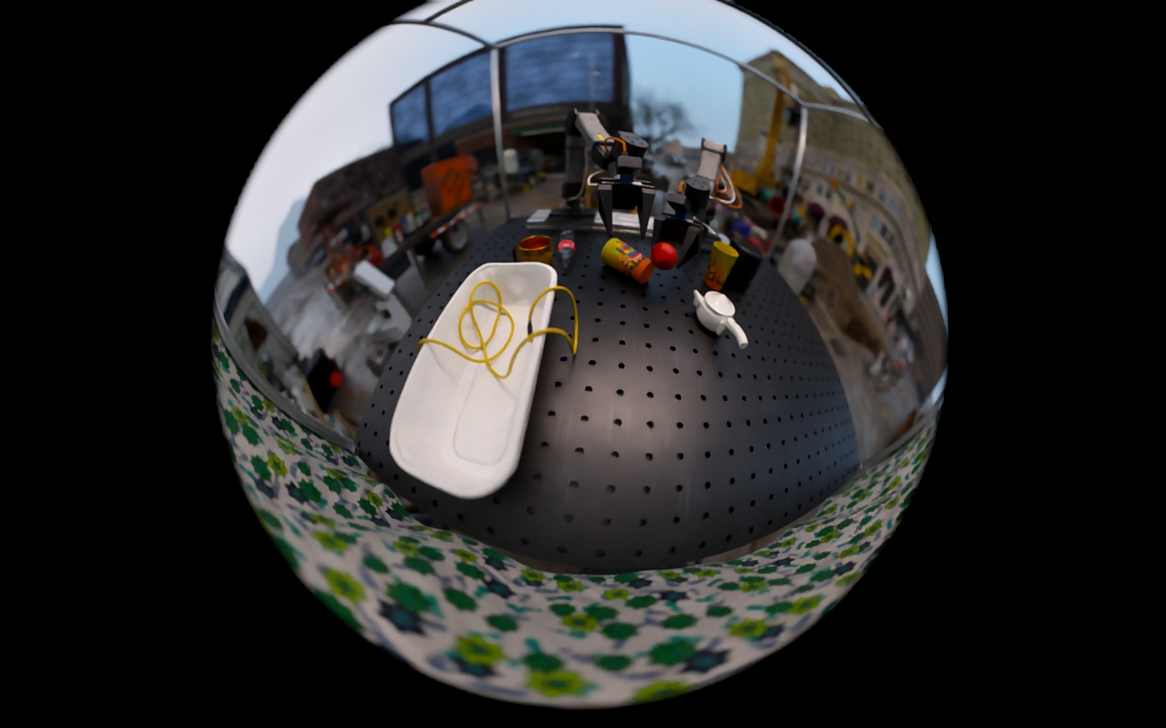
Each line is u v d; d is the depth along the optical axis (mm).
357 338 1556
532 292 432
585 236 709
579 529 201
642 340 405
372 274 1013
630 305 469
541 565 601
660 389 338
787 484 180
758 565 74
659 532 189
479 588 73
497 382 344
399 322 1372
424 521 557
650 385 344
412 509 623
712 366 363
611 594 99
